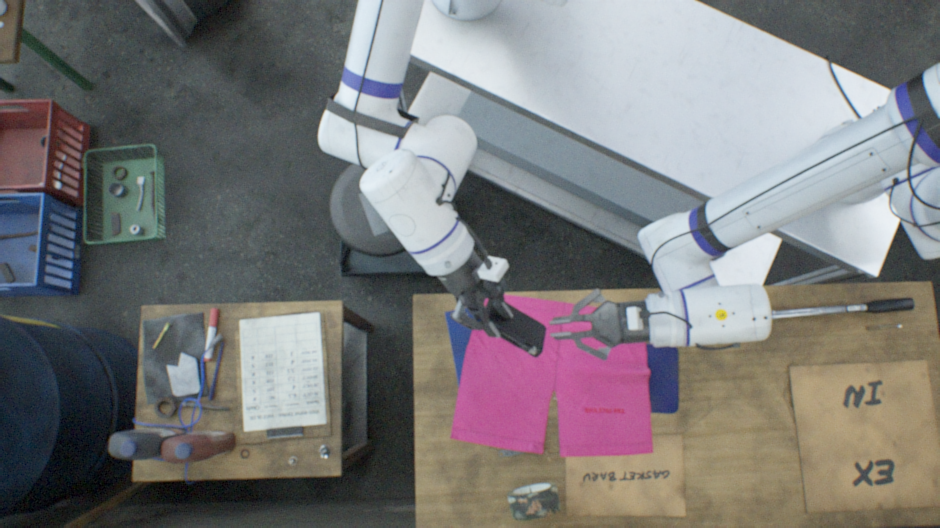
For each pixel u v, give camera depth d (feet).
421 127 3.619
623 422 4.964
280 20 8.332
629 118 5.316
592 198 7.323
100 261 7.786
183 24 7.401
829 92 5.375
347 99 3.496
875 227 5.187
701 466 4.926
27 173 7.930
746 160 5.268
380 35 3.310
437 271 3.489
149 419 5.431
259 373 5.490
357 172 6.674
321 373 5.496
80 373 6.126
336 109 3.532
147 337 5.542
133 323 7.667
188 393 5.446
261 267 7.796
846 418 4.985
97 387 6.326
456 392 4.997
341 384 5.501
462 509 4.855
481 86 5.347
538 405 4.979
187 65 8.215
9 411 5.026
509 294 5.128
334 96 3.661
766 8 8.439
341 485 7.390
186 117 8.100
